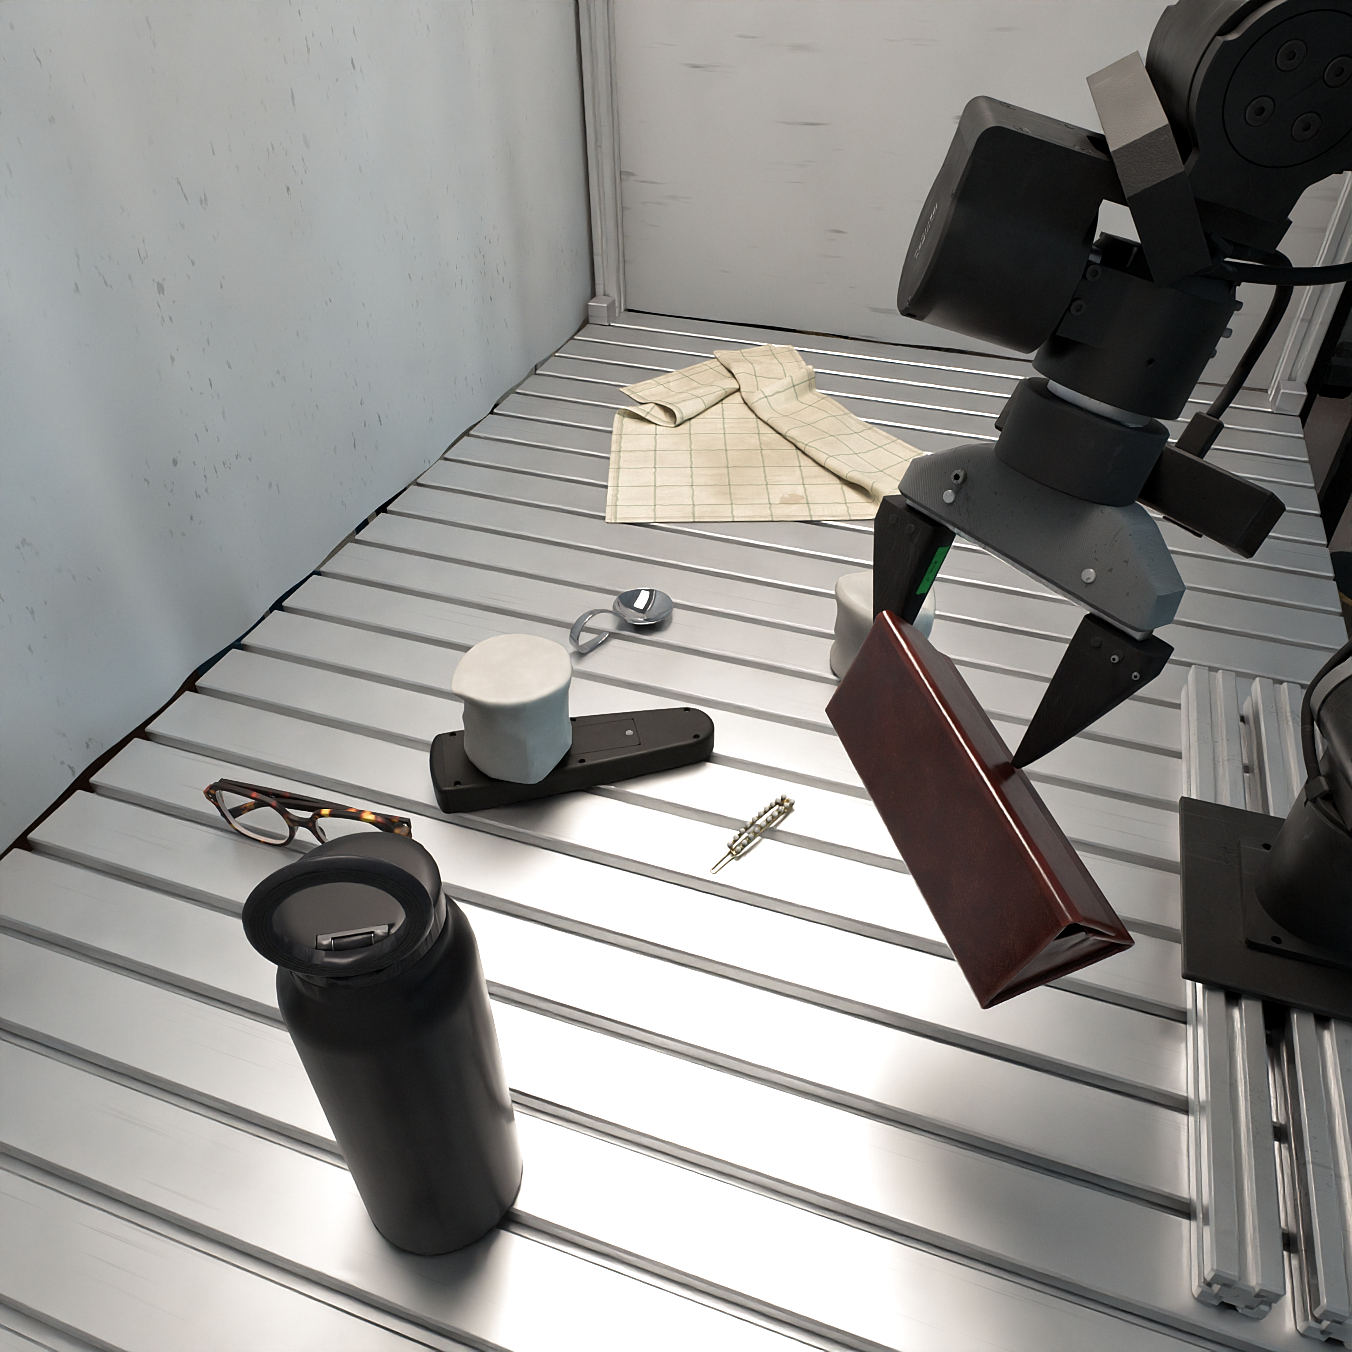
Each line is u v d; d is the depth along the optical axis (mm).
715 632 853
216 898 650
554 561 934
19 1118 540
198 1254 489
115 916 638
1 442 621
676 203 1290
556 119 1176
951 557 936
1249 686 798
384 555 943
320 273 858
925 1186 512
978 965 428
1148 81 359
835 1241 492
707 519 985
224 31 713
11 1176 518
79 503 679
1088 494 404
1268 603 889
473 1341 464
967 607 878
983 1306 471
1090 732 762
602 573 919
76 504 677
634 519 986
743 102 1198
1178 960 611
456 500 1016
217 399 779
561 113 1187
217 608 822
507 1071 559
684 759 731
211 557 802
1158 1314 472
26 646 670
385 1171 435
